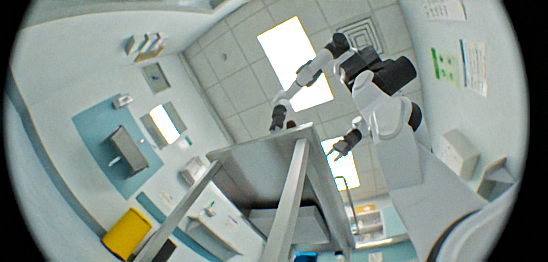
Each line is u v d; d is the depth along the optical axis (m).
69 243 0.257
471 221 0.065
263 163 0.762
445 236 0.089
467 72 0.714
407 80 0.517
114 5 0.653
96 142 1.131
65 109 0.885
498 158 0.447
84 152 0.992
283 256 0.267
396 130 0.257
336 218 0.809
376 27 1.592
